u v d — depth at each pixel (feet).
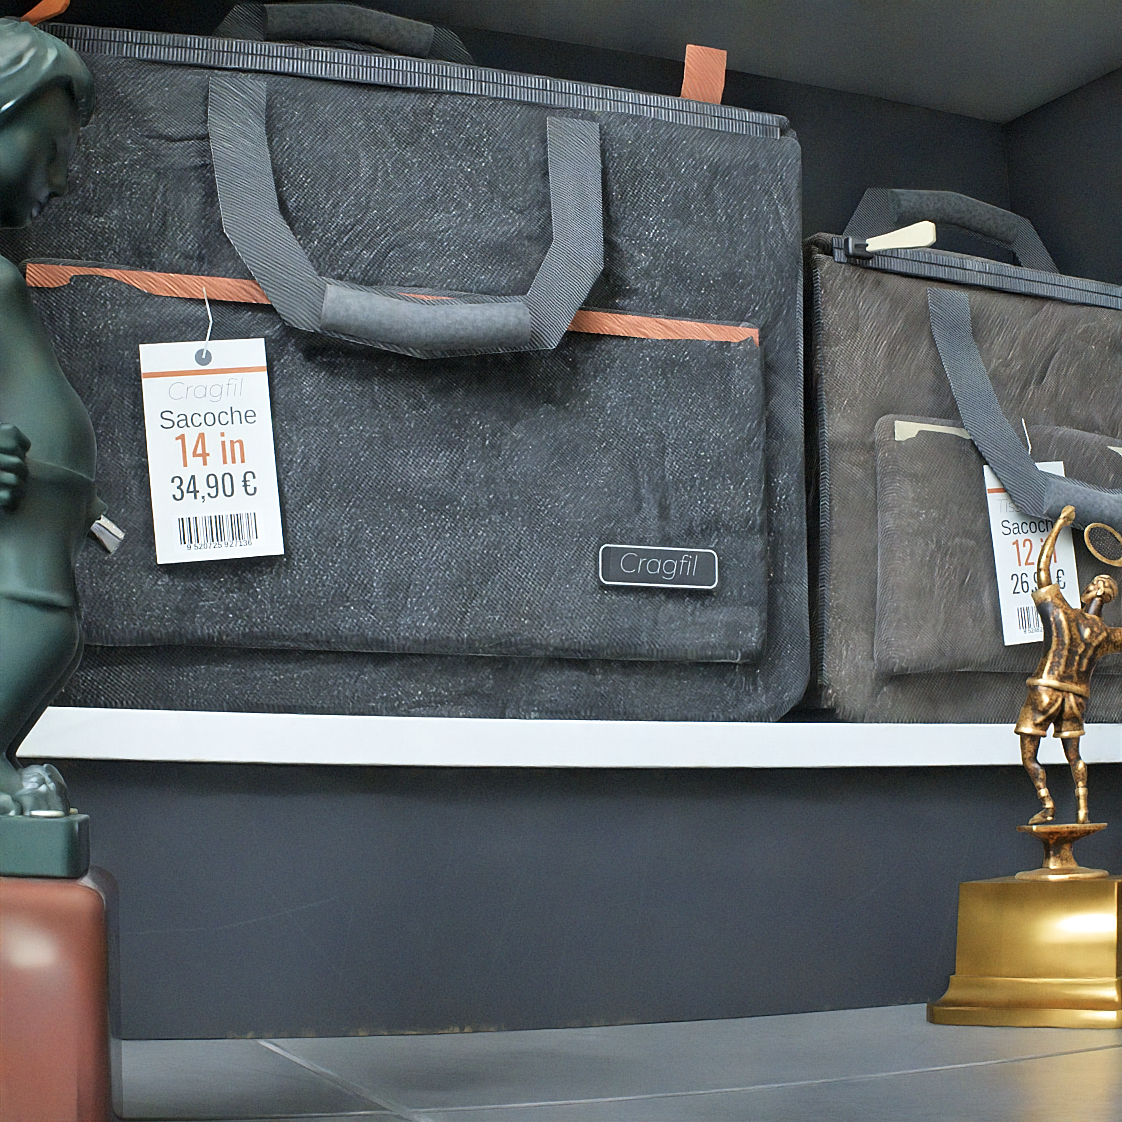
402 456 2.519
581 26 3.664
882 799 2.619
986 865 2.678
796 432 2.802
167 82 2.506
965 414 2.924
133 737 2.188
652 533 2.650
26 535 1.377
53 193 1.481
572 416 2.632
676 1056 2.136
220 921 2.243
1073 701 2.416
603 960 2.431
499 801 2.400
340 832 2.314
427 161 2.639
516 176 2.685
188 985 2.218
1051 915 2.327
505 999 2.374
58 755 2.151
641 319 2.681
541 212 2.690
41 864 1.319
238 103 2.518
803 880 2.558
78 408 1.440
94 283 2.393
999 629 2.936
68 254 2.422
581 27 3.669
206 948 2.232
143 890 2.211
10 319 1.408
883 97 4.028
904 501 2.887
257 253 2.440
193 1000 2.219
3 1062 1.248
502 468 2.569
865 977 2.581
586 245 2.636
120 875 2.202
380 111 2.622
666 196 2.762
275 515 2.432
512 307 2.529
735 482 2.704
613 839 2.455
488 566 2.553
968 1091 1.814
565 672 2.631
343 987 2.293
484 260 2.641
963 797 2.673
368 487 2.498
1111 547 2.478
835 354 2.914
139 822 2.218
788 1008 2.529
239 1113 1.706
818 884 2.566
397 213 2.605
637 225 2.742
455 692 2.580
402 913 2.334
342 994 2.292
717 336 2.725
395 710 2.548
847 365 2.920
